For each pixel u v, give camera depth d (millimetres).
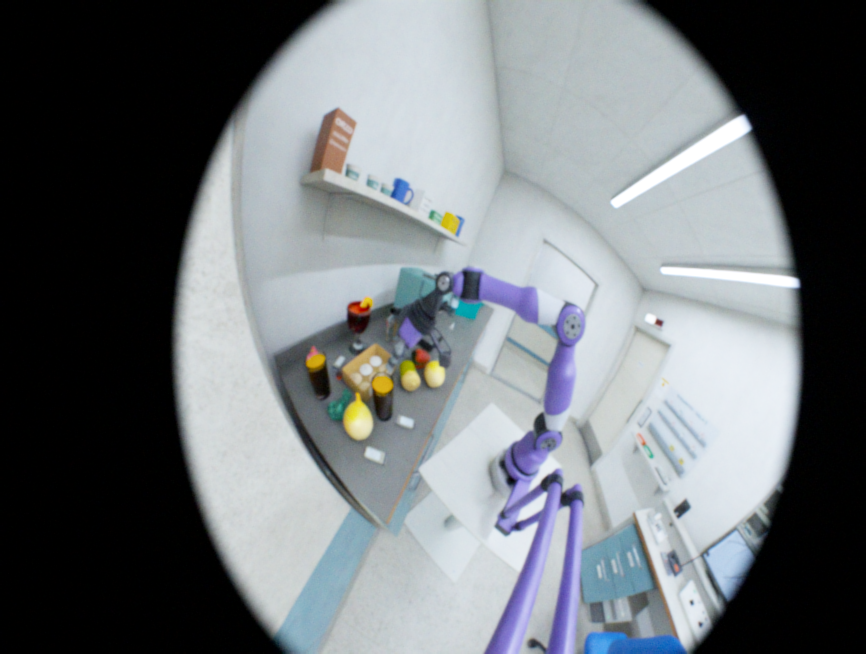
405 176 475
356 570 210
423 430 436
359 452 261
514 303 257
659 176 313
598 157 627
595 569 473
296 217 136
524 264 2036
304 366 268
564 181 1205
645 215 692
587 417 2491
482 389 2286
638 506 736
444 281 253
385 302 802
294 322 235
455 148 638
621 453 1336
